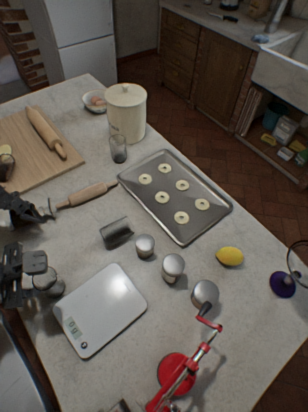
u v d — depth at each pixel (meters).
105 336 0.616
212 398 0.558
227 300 0.694
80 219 0.831
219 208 0.873
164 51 2.578
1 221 0.816
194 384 0.560
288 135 2.198
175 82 2.708
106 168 0.968
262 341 0.632
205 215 0.854
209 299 0.625
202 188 0.923
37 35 2.328
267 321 0.662
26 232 0.796
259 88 2.127
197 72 2.386
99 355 0.605
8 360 0.579
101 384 0.568
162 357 0.608
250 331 0.647
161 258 0.760
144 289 0.704
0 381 0.558
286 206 2.009
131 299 0.670
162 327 0.649
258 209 1.983
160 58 2.713
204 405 0.550
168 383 0.531
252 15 2.021
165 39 2.469
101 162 0.985
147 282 0.716
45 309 0.663
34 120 1.019
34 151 0.984
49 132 0.969
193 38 2.179
